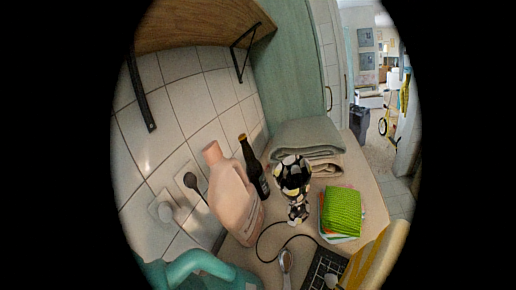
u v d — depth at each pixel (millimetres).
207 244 261
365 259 75
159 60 154
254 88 610
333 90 755
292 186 289
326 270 145
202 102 298
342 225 182
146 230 111
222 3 161
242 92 501
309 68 462
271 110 672
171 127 205
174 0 79
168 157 194
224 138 385
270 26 377
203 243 249
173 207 184
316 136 339
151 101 150
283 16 383
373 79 1855
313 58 430
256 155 590
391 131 1062
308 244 212
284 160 274
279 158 392
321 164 340
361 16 1303
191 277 84
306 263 180
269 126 735
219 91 366
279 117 670
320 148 316
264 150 671
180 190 216
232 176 217
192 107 265
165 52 165
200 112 292
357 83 2192
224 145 384
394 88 1793
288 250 216
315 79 474
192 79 259
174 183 203
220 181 192
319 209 263
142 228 103
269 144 707
